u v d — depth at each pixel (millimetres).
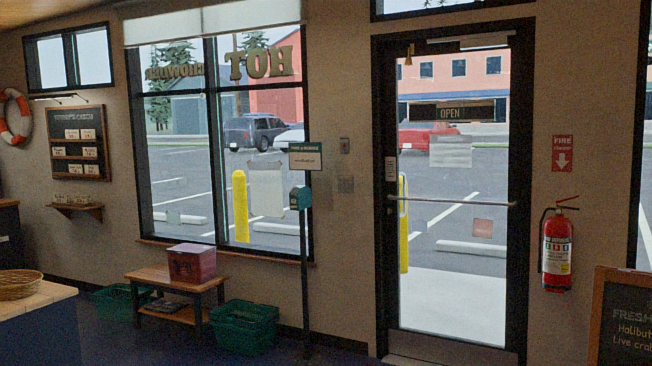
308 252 3541
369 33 3094
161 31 3927
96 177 4496
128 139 4308
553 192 2703
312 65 3322
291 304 3688
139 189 4321
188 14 3768
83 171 4649
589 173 2605
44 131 4887
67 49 4565
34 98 4497
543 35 2621
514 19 2673
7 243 4902
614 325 2323
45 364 2319
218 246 3958
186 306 4005
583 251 2671
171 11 3847
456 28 2827
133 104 4229
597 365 2349
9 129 5180
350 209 3333
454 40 2880
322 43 3263
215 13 3641
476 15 2771
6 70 5058
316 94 3338
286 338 3737
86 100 4489
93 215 4549
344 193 3338
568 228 2556
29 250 5312
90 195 4564
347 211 3346
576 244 2683
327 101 3304
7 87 4997
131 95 4208
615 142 2528
